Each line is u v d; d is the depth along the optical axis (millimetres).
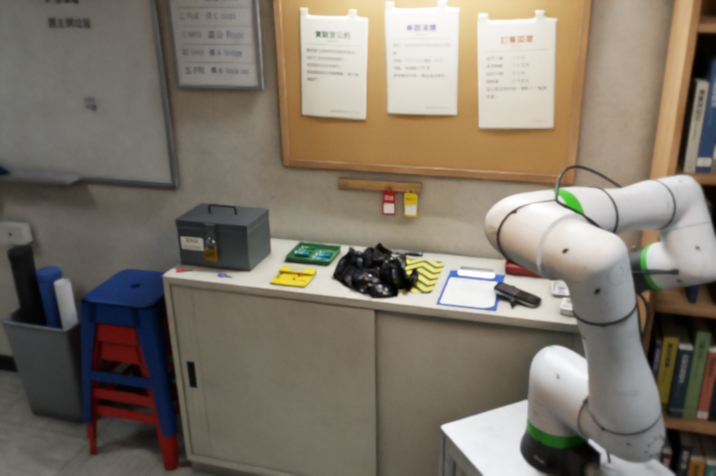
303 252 2145
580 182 1955
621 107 1852
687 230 1400
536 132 1930
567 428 1427
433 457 2017
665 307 1711
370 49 1983
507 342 1814
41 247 2638
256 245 2077
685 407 1827
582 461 1407
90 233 2543
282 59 2068
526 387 1845
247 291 1972
